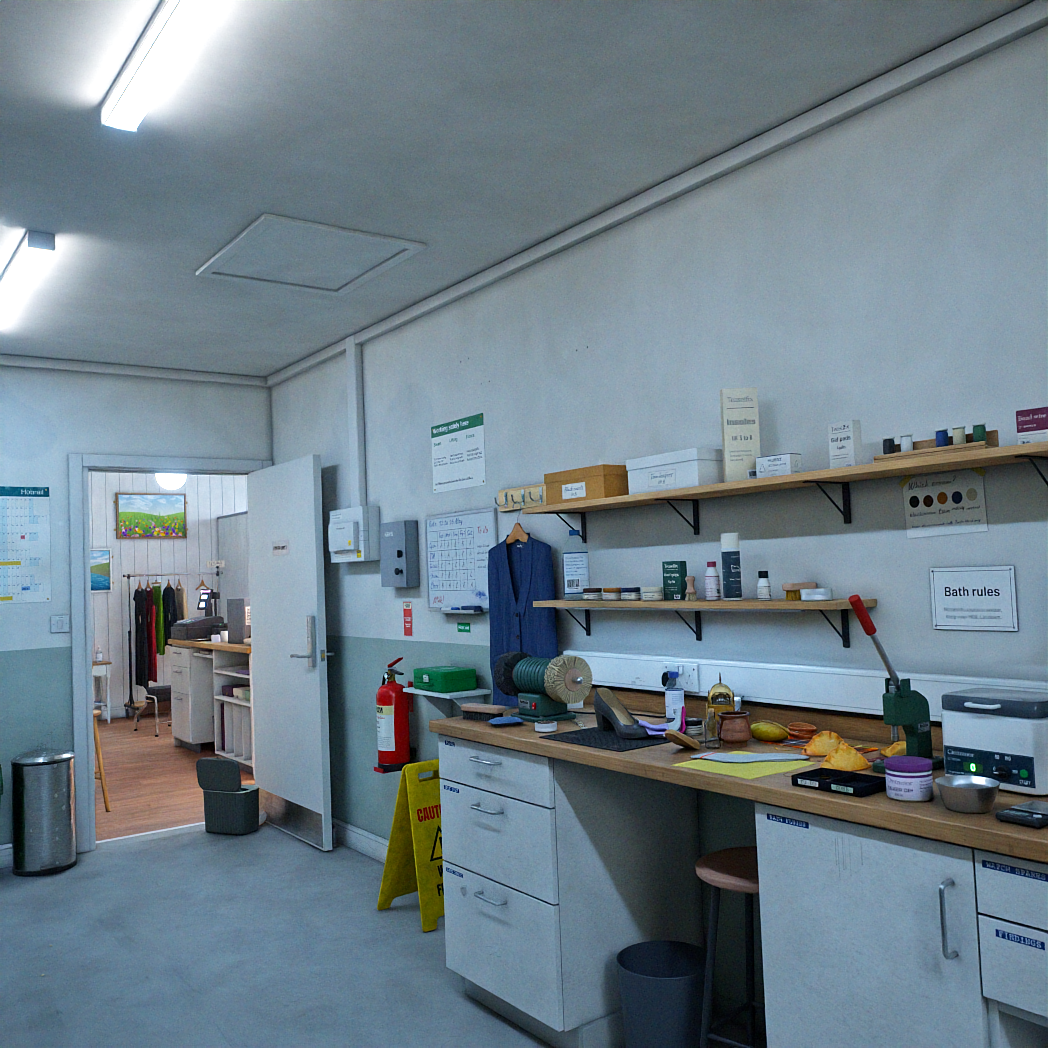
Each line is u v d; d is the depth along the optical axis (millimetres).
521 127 2705
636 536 3291
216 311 4410
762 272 2850
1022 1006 1665
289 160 2858
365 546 4720
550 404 3671
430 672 4023
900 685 2166
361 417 4900
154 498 10750
